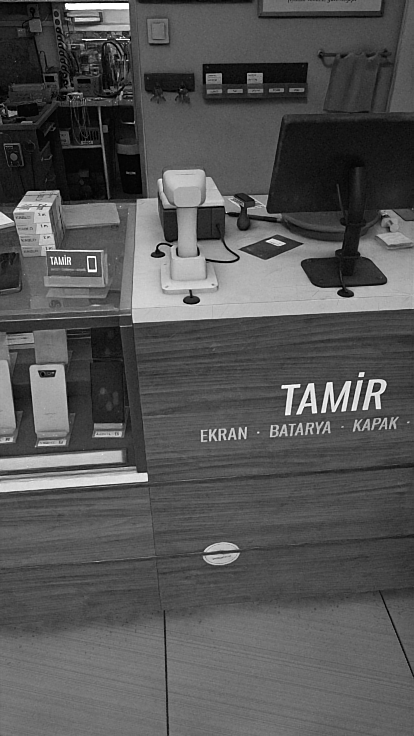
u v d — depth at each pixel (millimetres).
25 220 907
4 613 1228
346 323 835
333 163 787
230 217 1118
